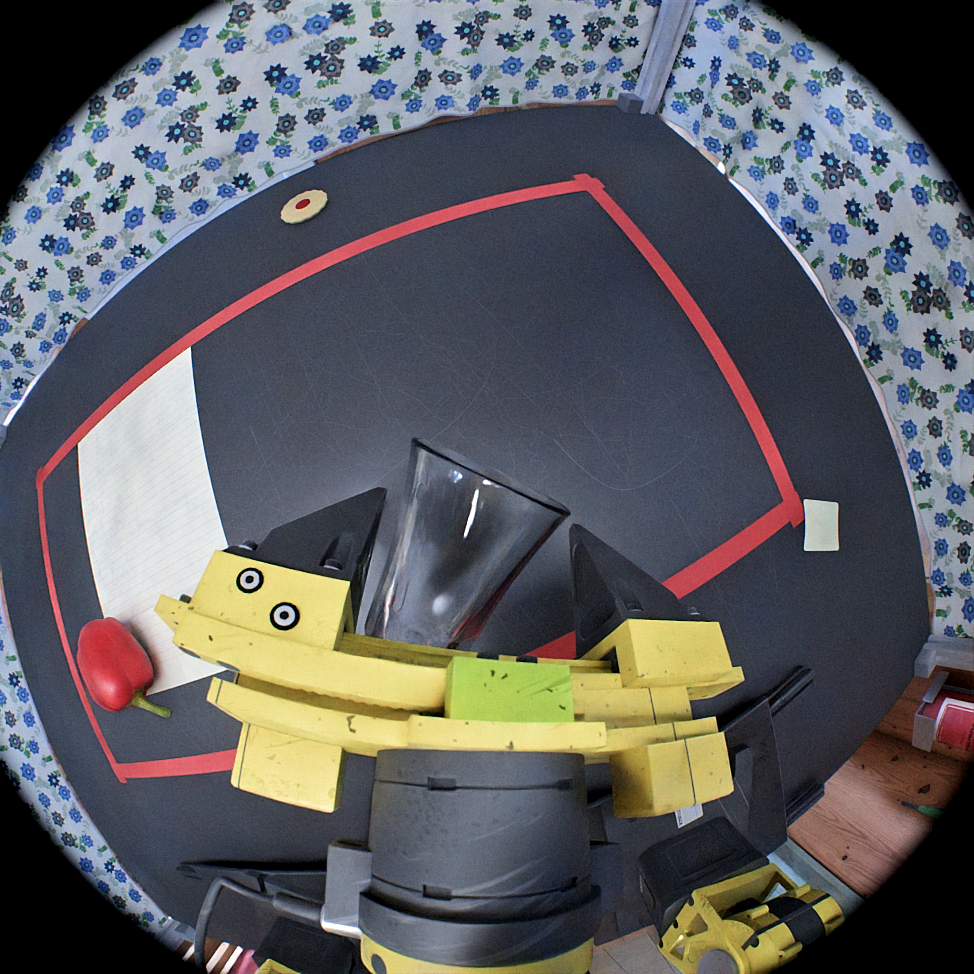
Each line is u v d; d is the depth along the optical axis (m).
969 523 0.184
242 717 0.072
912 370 0.226
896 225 0.154
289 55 0.162
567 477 0.264
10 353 0.201
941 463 0.214
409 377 0.273
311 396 0.270
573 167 0.313
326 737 0.072
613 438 0.268
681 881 0.139
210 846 0.204
